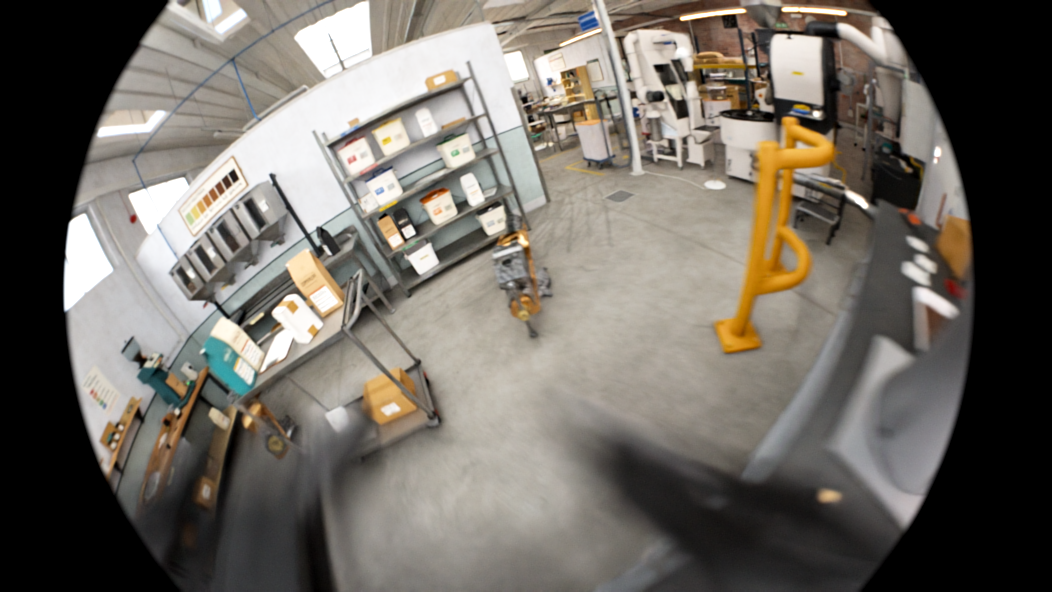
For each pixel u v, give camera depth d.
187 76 1.133
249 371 0.941
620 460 0.059
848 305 0.644
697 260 1.898
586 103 5.659
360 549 0.980
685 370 1.319
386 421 1.481
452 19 4.530
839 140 2.797
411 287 2.951
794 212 1.885
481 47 2.292
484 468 1.265
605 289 1.997
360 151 2.042
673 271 1.901
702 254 1.926
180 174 2.260
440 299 2.579
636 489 0.052
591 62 6.602
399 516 1.127
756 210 0.882
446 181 2.870
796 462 0.242
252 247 1.894
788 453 0.259
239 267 2.144
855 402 0.232
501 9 4.790
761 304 1.403
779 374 1.056
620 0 5.310
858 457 0.174
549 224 3.042
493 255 1.738
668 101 2.743
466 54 2.276
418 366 1.759
